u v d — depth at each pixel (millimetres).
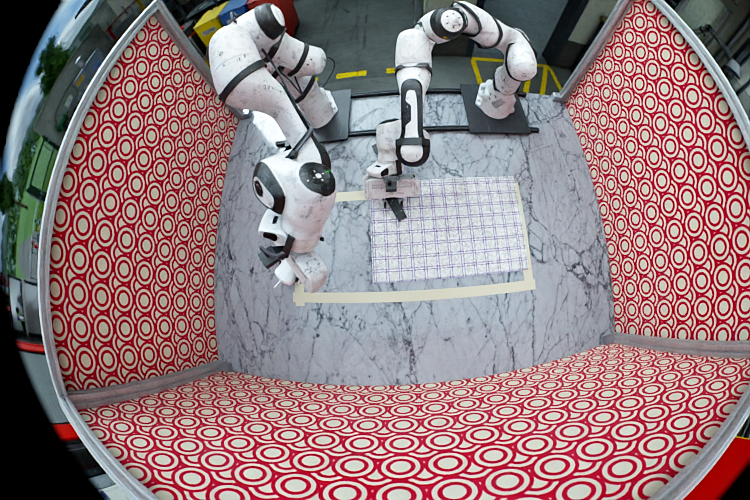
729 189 309
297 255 520
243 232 933
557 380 627
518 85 861
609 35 645
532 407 503
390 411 589
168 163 627
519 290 889
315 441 407
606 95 802
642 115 632
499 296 884
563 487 192
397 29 2414
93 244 297
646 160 659
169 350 531
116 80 302
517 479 251
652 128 598
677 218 536
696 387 235
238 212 955
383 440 435
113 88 301
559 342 833
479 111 1058
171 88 573
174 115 623
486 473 287
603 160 911
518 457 314
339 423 508
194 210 785
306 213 409
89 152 265
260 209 959
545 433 370
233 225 940
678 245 532
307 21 2515
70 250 205
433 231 940
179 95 627
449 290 889
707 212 404
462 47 2176
